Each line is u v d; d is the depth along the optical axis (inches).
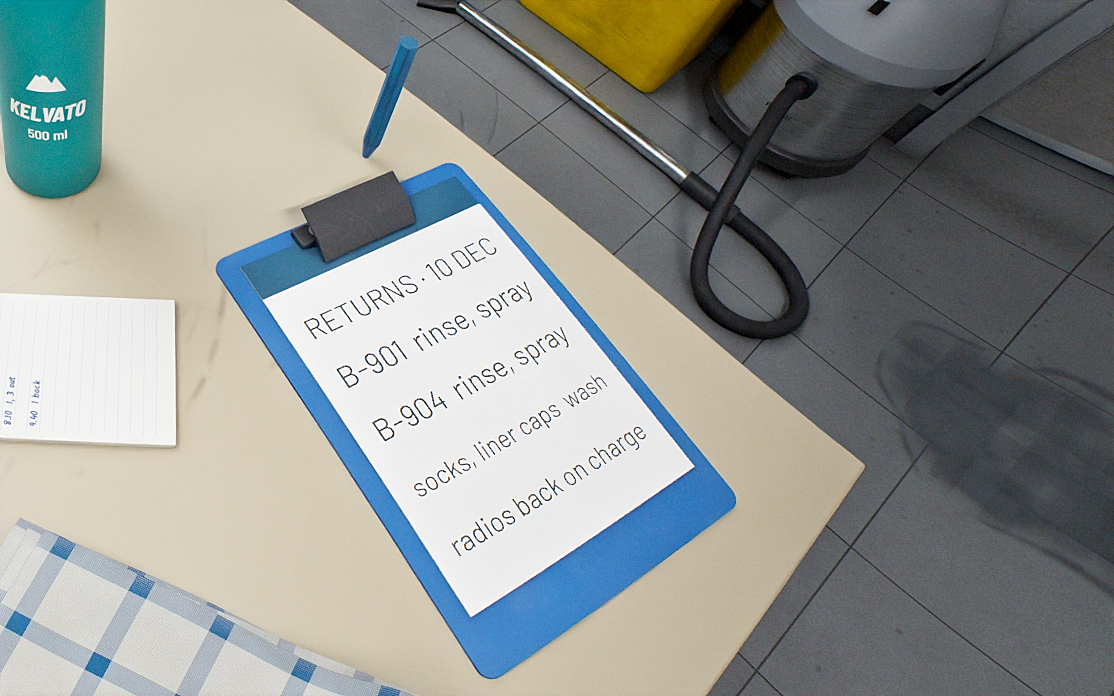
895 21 50.82
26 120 22.39
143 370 21.83
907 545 46.73
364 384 21.58
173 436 20.85
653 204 61.68
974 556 46.32
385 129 24.67
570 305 22.82
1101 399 52.01
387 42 71.34
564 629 18.07
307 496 20.17
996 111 65.67
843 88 54.60
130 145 26.25
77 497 20.27
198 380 21.91
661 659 17.68
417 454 20.50
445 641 18.18
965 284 57.28
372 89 27.57
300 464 20.62
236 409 21.46
